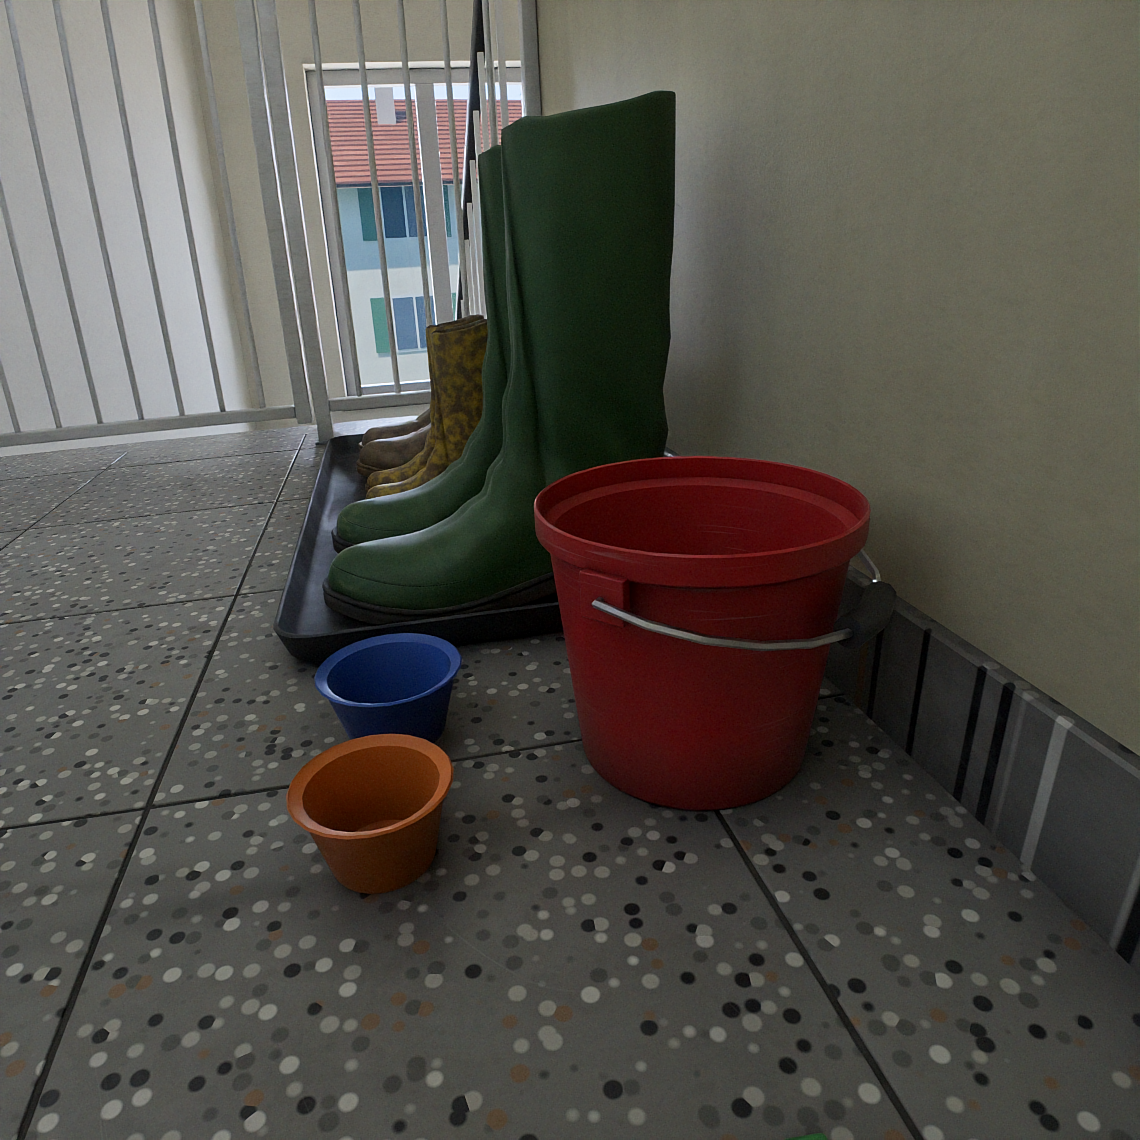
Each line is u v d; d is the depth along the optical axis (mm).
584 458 593
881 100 394
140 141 2573
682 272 696
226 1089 265
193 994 303
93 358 1984
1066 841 321
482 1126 251
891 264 406
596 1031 283
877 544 453
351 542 716
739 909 334
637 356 574
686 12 611
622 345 565
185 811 411
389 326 1229
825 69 438
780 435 555
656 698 366
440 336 809
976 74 327
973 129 335
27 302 1101
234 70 3588
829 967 303
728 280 605
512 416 585
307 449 1228
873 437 444
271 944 326
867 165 414
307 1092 264
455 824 395
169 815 408
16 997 301
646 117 511
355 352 1232
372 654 492
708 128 602
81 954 322
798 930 322
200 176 3464
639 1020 286
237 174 3754
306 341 1202
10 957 320
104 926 337
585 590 346
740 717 366
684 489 475
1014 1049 264
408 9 3654
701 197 634
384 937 328
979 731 369
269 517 903
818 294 481
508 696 509
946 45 342
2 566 786
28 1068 271
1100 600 303
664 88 678
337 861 341
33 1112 256
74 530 890
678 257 700
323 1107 258
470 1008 294
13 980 308
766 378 565
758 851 367
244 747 465
